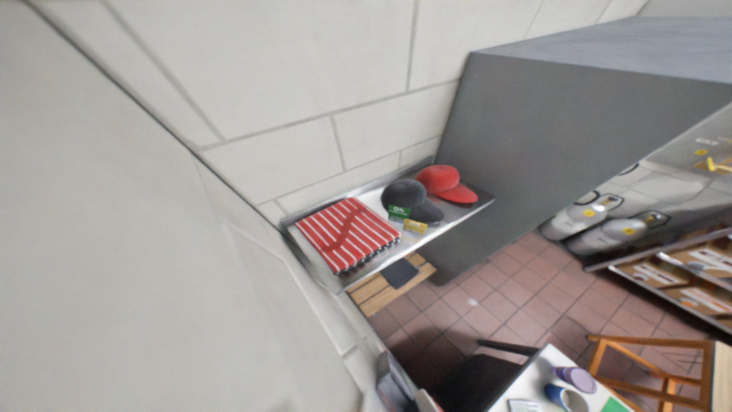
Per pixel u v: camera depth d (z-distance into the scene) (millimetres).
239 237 239
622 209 1556
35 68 122
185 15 227
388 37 362
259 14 257
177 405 65
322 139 448
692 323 1432
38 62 129
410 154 680
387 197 594
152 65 242
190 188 210
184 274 111
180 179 203
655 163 1285
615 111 361
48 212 71
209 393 77
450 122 635
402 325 1511
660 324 1437
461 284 1698
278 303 204
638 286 1621
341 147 495
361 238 494
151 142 204
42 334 50
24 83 105
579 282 1664
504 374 959
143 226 109
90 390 51
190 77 266
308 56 319
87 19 198
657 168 1291
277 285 241
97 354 57
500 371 1001
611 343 1278
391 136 563
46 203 73
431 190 645
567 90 392
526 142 503
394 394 367
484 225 801
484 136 577
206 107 298
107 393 53
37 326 50
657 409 1156
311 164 485
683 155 1174
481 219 794
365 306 1236
